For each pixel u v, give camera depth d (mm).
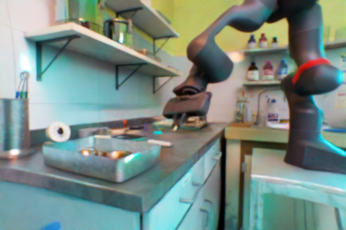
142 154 443
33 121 736
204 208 823
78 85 926
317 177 653
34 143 726
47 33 651
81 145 603
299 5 696
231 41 1810
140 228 395
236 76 1792
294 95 810
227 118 1831
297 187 616
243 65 1768
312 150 737
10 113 559
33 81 732
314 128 747
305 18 740
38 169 463
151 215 377
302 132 760
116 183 390
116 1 1035
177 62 2004
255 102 1738
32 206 465
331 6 1539
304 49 744
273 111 1612
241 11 665
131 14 1187
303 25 744
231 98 1813
